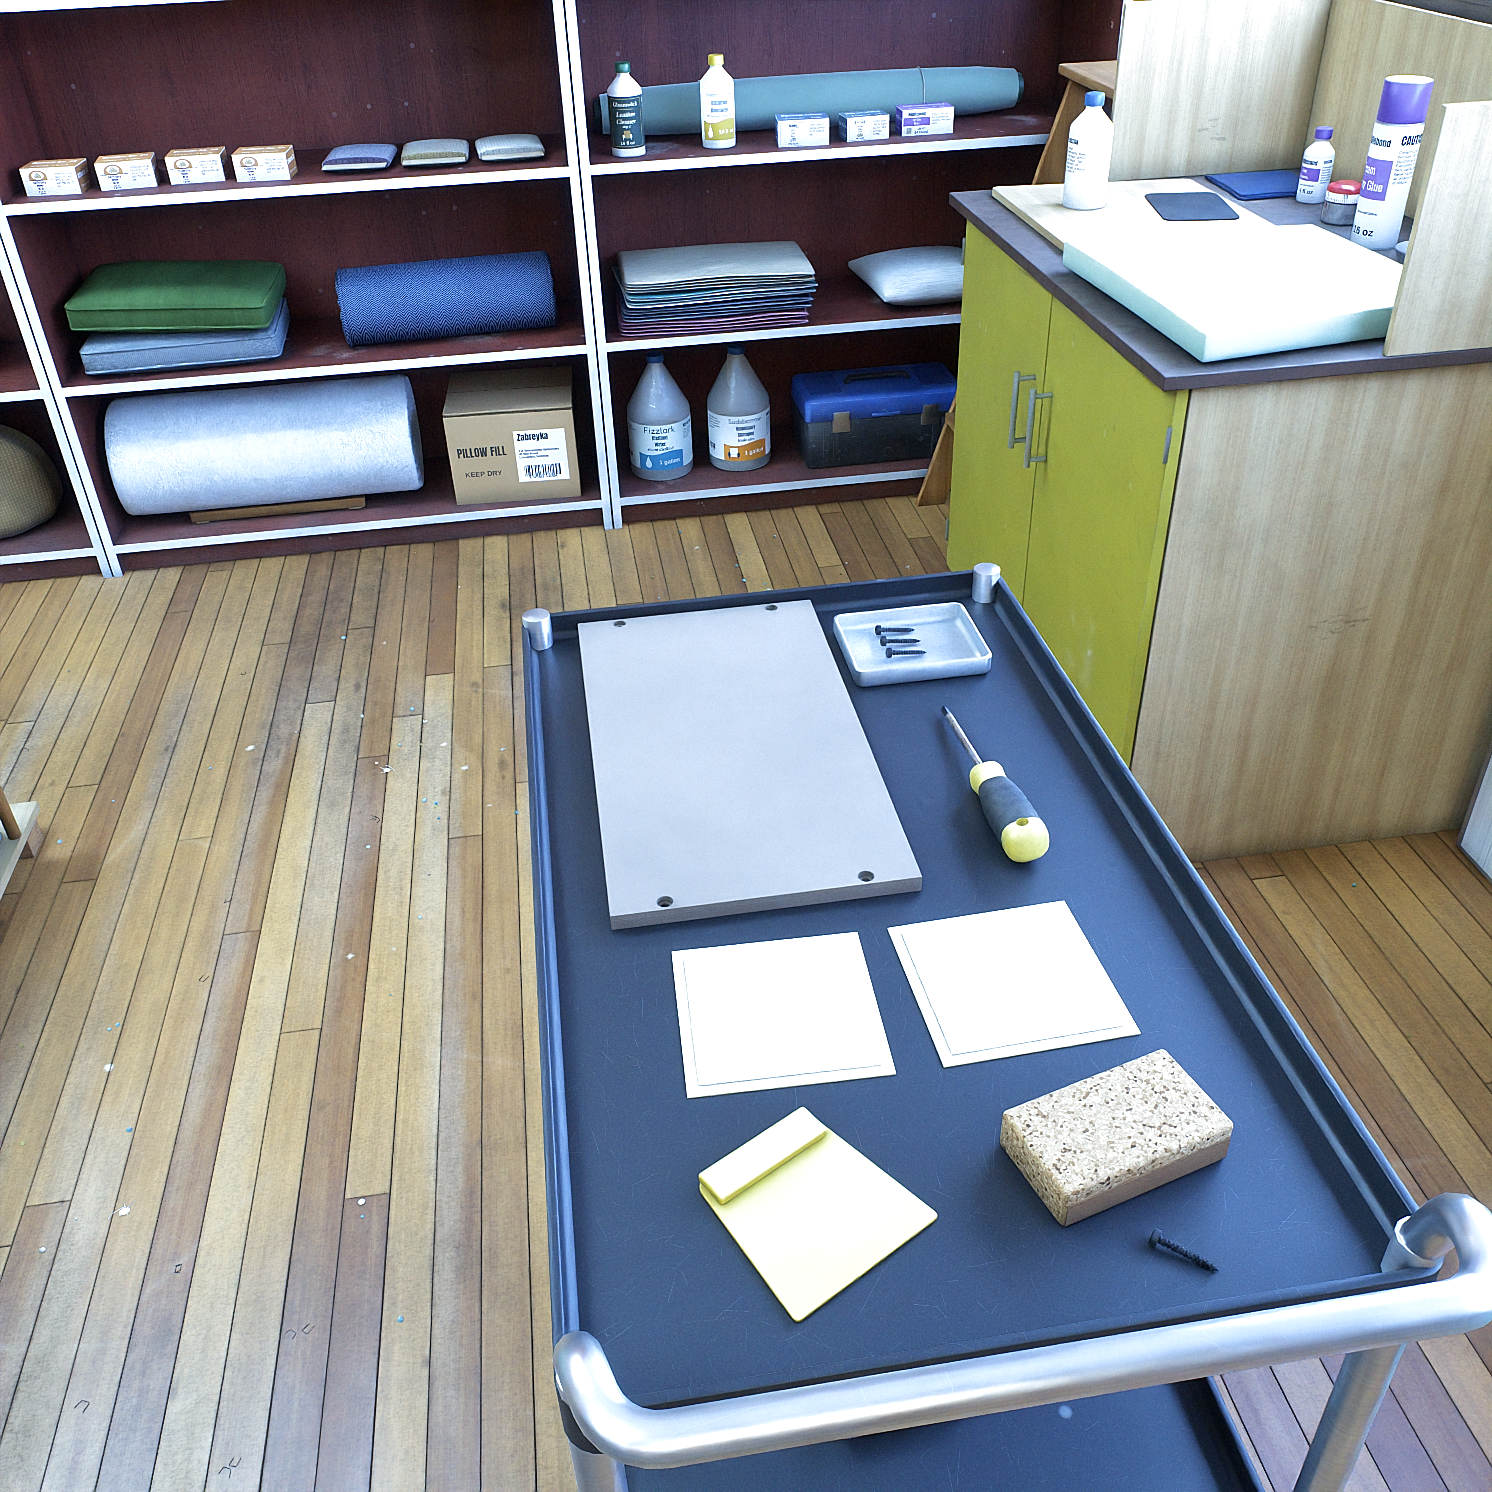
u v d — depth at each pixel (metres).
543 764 1.093
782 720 1.111
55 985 2.120
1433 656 2.098
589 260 2.999
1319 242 2.047
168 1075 1.962
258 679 2.843
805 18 3.119
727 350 3.526
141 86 2.995
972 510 2.745
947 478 3.382
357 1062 1.971
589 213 2.944
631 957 0.909
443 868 2.321
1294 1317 0.588
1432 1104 1.847
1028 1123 0.751
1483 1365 1.545
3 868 2.267
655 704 1.137
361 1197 1.780
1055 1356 0.577
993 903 0.941
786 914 0.939
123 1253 1.722
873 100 3.075
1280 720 2.124
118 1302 1.666
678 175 3.268
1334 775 2.206
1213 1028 0.842
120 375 3.035
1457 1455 1.464
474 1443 1.509
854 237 3.413
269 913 2.241
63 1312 1.657
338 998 2.077
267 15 2.957
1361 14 2.382
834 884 0.944
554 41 2.885
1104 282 1.996
